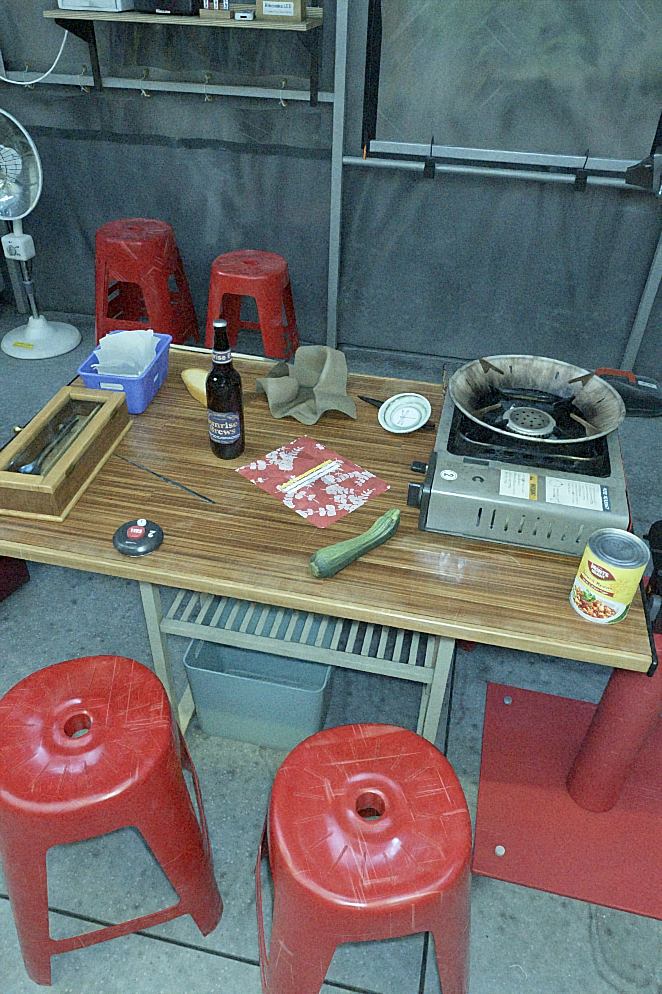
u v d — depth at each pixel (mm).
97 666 1219
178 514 1103
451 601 973
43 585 2002
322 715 1554
